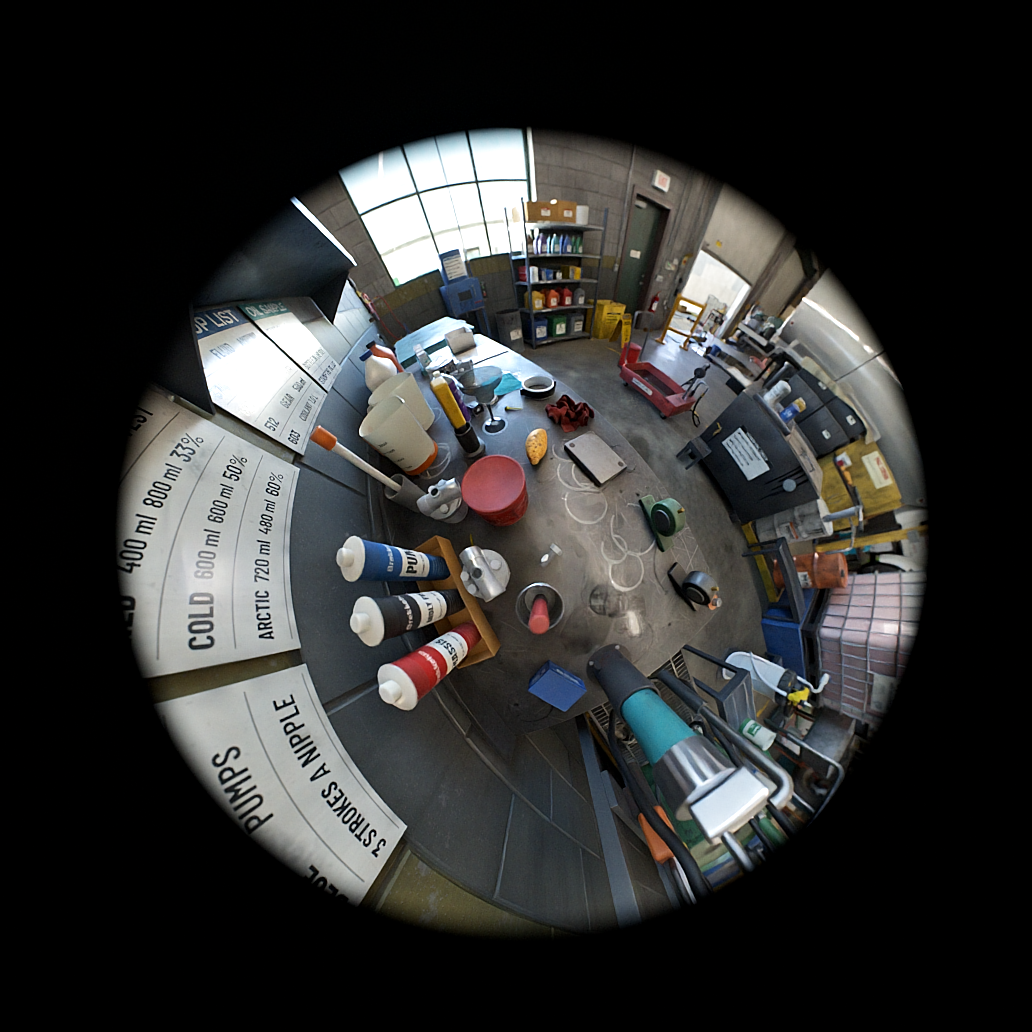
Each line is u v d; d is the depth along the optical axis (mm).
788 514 594
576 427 429
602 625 330
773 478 569
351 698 114
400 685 120
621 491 387
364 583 247
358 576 152
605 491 391
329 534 207
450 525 414
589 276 1050
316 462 206
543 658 328
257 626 56
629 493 384
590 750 225
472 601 345
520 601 295
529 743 335
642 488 383
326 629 138
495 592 266
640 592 334
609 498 387
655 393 1255
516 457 435
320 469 215
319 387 211
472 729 242
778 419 384
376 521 354
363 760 68
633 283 1152
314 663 99
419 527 424
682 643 288
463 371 458
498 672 329
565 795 221
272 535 102
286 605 96
